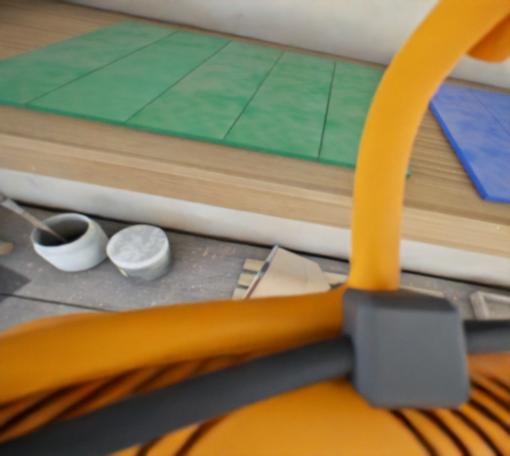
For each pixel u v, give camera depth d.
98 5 0.263
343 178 0.129
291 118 0.155
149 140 0.127
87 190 0.533
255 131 0.140
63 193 0.553
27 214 0.433
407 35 0.250
